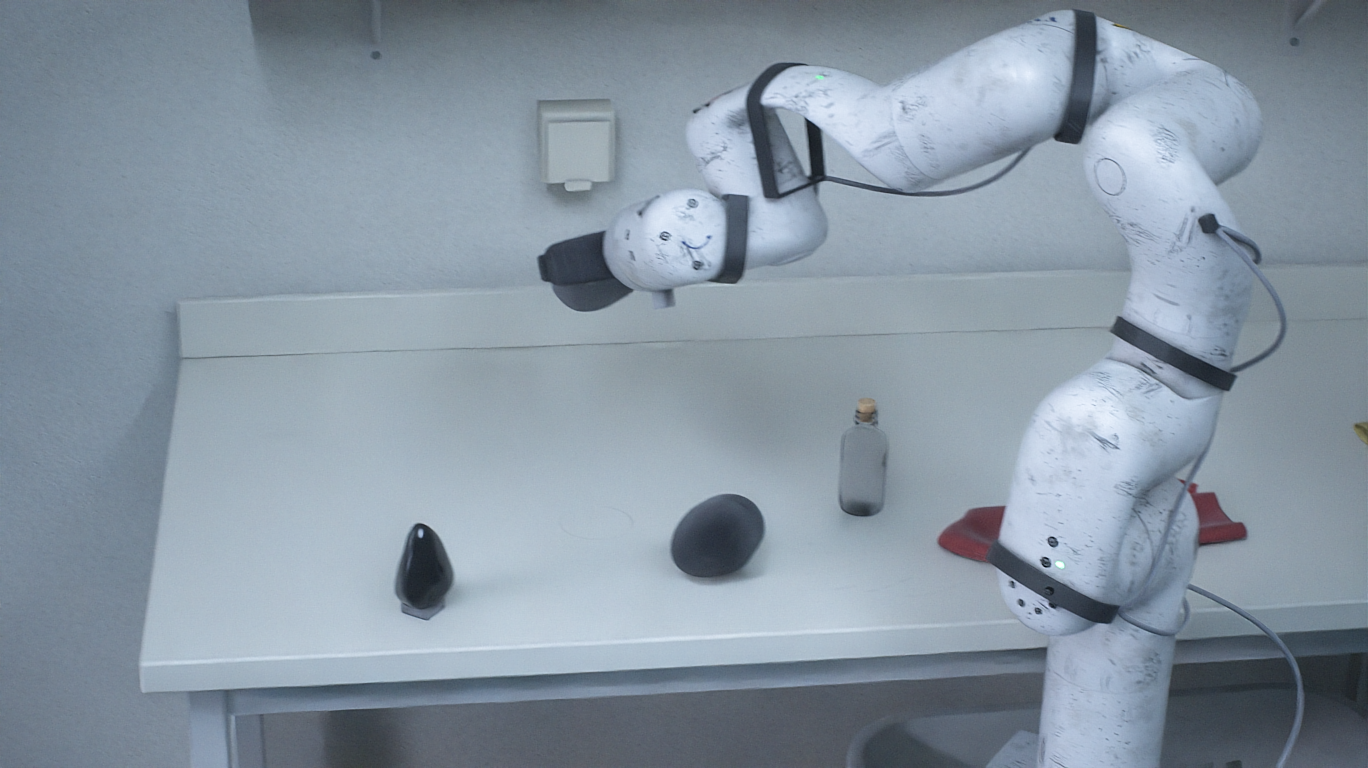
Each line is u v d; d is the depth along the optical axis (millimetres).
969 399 2272
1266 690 2534
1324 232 2473
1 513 2400
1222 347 1652
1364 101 2419
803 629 1862
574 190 2289
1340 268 2455
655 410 2235
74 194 2277
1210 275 1610
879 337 2409
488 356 2344
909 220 2405
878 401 2264
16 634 2457
